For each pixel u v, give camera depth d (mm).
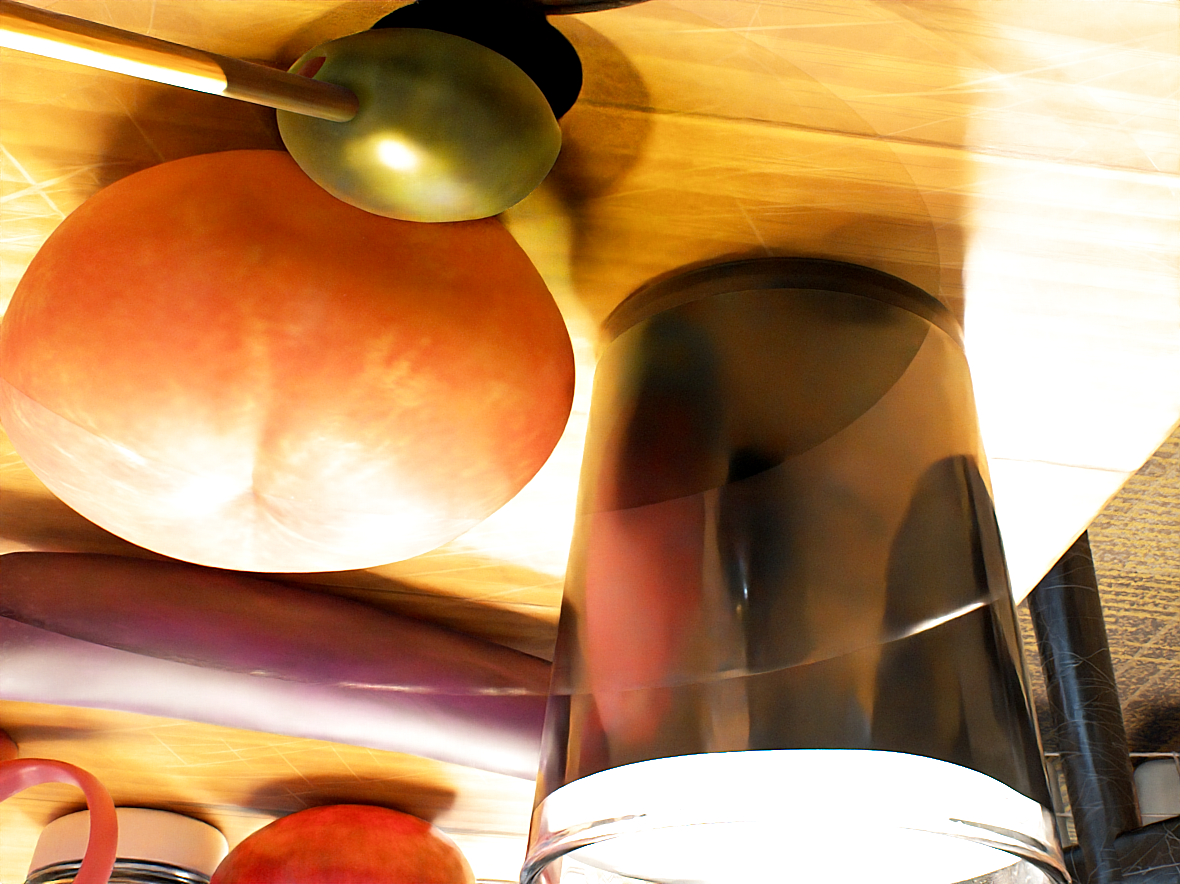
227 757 497
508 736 391
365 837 492
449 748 391
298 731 381
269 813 539
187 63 116
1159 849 667
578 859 249
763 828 240
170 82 117
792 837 243
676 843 247
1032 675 1938
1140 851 673
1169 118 253
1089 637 755
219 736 483
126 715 472
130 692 361
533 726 392
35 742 493
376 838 493
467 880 506
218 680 364
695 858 253
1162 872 661
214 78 119
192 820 540
